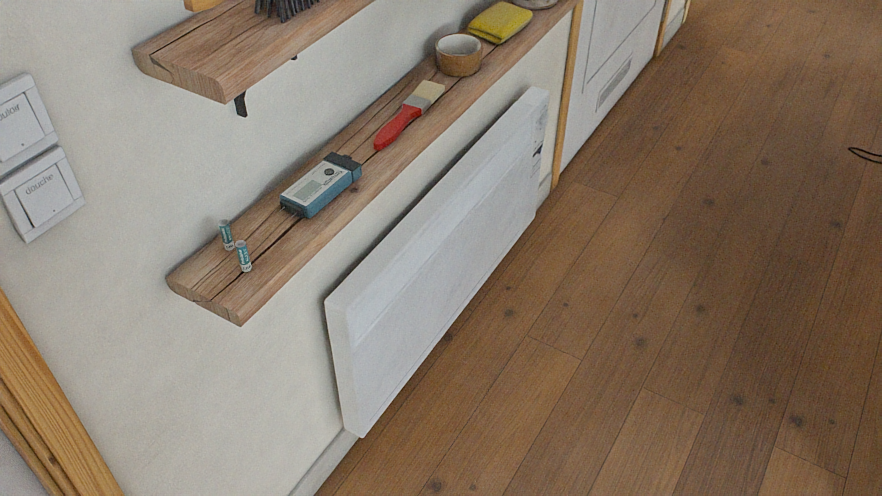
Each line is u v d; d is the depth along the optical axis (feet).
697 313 7.088
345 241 4.818
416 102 4.365
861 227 7.939
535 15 5.227
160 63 2.778
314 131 4.073
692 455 6.012
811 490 5.791
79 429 3.285
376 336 5.154
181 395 3.911
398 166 4.052
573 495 5.769
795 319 7.030
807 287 7.322
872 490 5.790
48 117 2.610
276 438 4.990
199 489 4.398
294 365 4.837
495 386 6.499
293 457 5.315
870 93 9.790
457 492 5.791
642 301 7.199
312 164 4.027
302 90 3.848
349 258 4.948
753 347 6.794
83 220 2.943
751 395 6.422
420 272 5.415
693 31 10.994
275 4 3.070
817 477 5.870
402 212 5.383
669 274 7.455
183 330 3.729
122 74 2.849
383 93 4.551
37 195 2.681
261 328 4.338
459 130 5.716
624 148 8.953
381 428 6.202
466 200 5.744
